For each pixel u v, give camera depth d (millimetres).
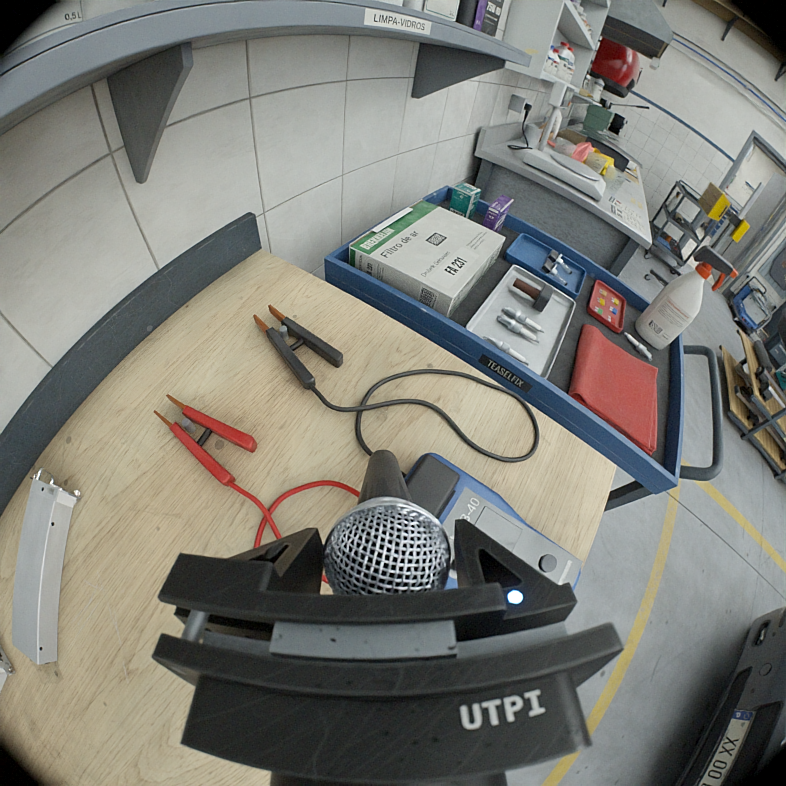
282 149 390
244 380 360
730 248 2591
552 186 843
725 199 1312
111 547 243
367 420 354
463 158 910
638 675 849
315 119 392
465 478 297
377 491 153
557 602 77
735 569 1091
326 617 59
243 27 92
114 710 149
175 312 400
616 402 470
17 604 146
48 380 249
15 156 95
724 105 1198
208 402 341
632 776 535
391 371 388
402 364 395
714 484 1368
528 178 909
